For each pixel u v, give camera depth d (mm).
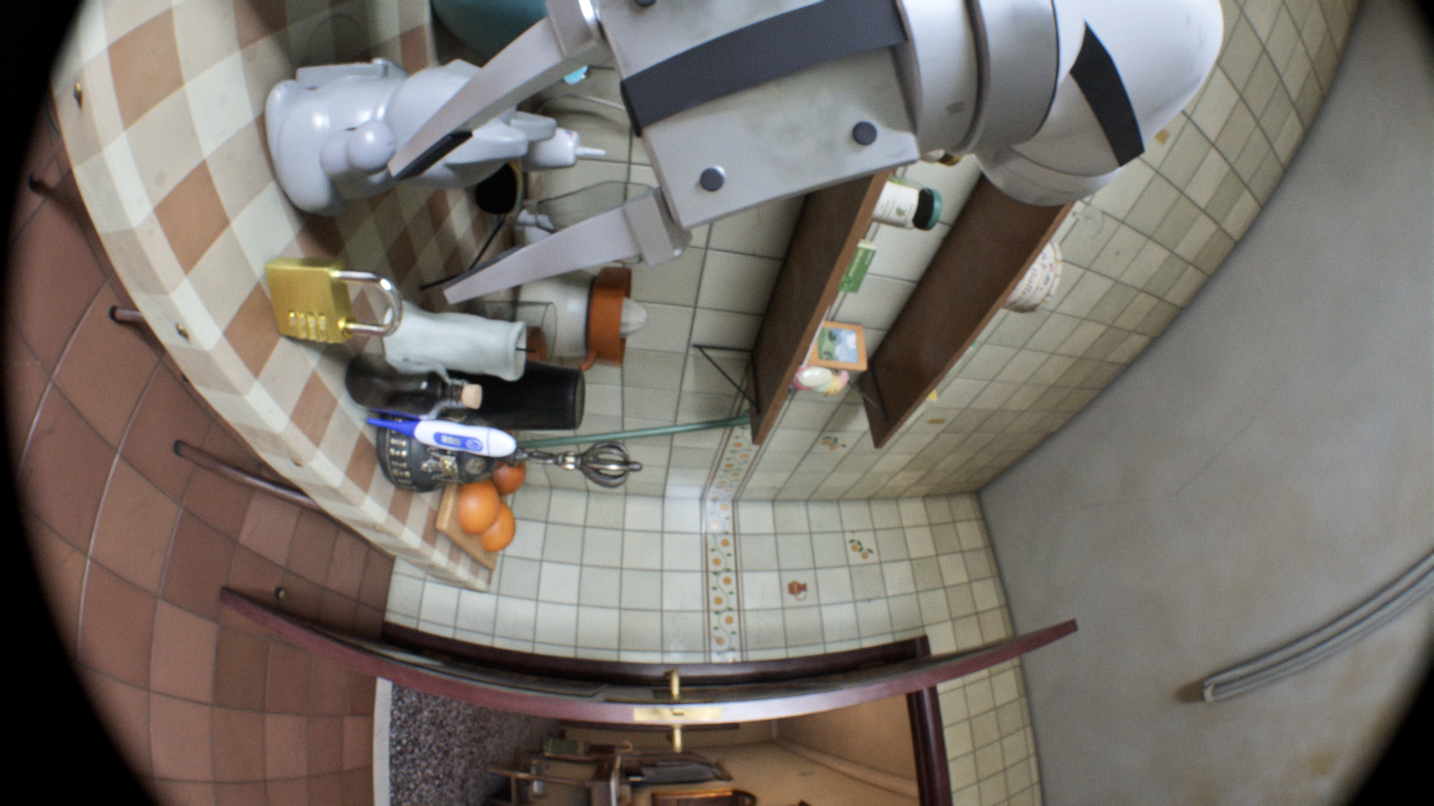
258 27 76
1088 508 1311
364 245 221
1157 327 1068
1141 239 791
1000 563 1713
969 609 1564
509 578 1283
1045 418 1437
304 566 675
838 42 78
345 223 196
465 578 407
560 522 1475
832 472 1570
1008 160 133
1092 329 1044
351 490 215
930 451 1517
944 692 1306
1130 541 1088
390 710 878
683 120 96
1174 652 760
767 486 1619
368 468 239
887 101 91
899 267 842
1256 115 480
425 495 329
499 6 199
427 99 134
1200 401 918
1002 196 630
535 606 1249
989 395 1254
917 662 1163
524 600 1251
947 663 744
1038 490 1588
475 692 496
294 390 161
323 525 793
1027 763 1078
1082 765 874
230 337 109
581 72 324
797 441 1356
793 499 1749
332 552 814
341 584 824
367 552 1000
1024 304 680
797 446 1382
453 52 270
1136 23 59
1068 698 1098
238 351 115
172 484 289
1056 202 139
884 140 96
